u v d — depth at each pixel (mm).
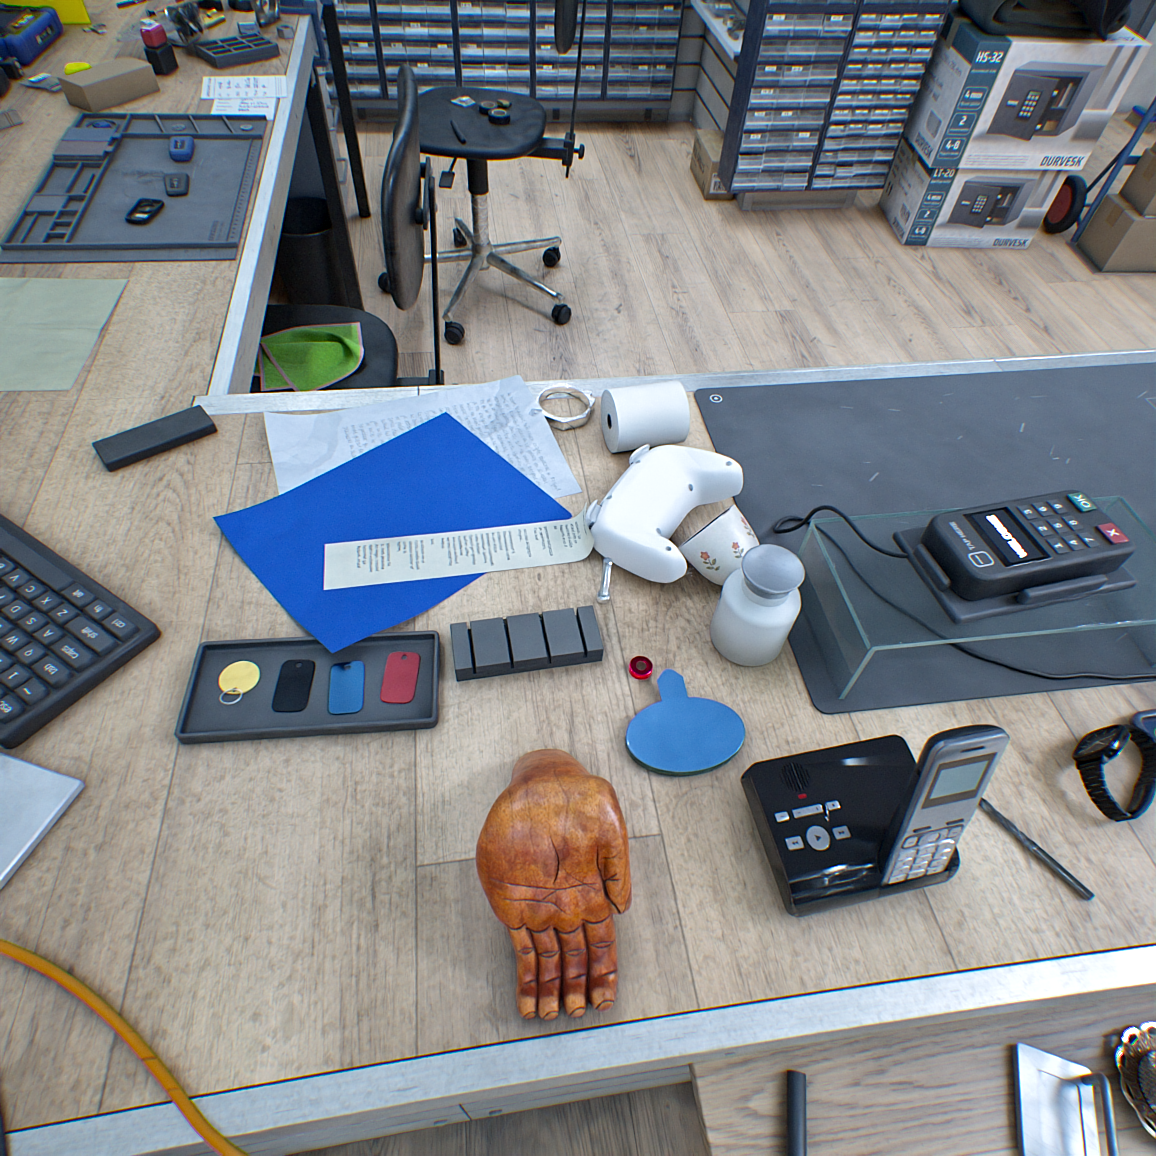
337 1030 478
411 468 801
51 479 765
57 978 484
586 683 645
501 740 608
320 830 556
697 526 770
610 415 807
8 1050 465
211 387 870
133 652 635
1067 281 2755
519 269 2393
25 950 492
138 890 524
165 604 676
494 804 490
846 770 559
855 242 2874
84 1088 455
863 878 521
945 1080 713
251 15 1669
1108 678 670
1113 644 697
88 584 669
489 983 498
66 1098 452
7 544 685
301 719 607
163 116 1303
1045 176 2693
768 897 541
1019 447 869
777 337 2448
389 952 507
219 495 763
